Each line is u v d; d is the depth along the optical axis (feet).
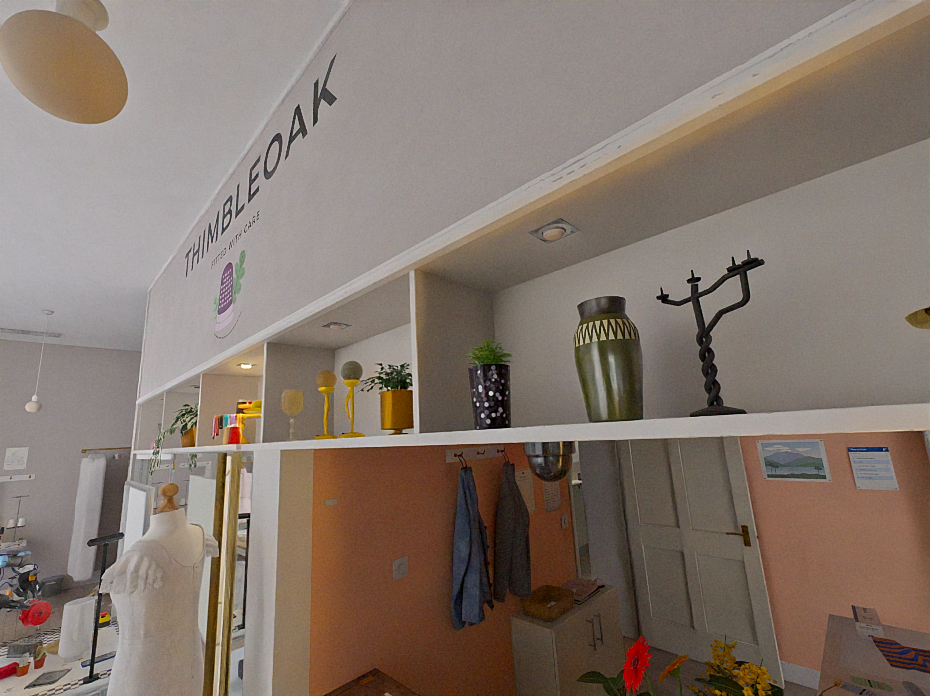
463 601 6.615
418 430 3.426
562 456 2.668
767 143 2.276
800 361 2.594
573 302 3.780
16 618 15.769
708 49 2.051
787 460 10.044
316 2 5.121
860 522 9.060
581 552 19.748
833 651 5.542
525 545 7.675
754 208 2.857
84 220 9.627
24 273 12.234
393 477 6.505
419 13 3.946
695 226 3.113
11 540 18.024
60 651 7.387
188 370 8.899
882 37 1.648
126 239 10.587
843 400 2.436
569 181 2.504
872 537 8.908
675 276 3.176
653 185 2.619
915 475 8.569
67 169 7.878
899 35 1.664
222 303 7.603
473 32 3.349
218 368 7.941
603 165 2.362
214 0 5.036
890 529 8.736
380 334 5.950
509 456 8.696
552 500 9.543
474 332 4.169
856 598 8.980
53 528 18.996
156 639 4.551
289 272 5.525
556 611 7.624
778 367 2.669
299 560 5.256
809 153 2.382
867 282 2.417
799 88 1.906
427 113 3.680
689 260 3.118
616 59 2.406
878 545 8.833
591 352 2.614
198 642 5.031
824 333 2.528
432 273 3.850
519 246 3.383
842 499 9.299
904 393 2.266
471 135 3.232
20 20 1.618
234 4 5.094
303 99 5.833
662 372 3.169
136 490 9.147
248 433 8.845
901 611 8.507
